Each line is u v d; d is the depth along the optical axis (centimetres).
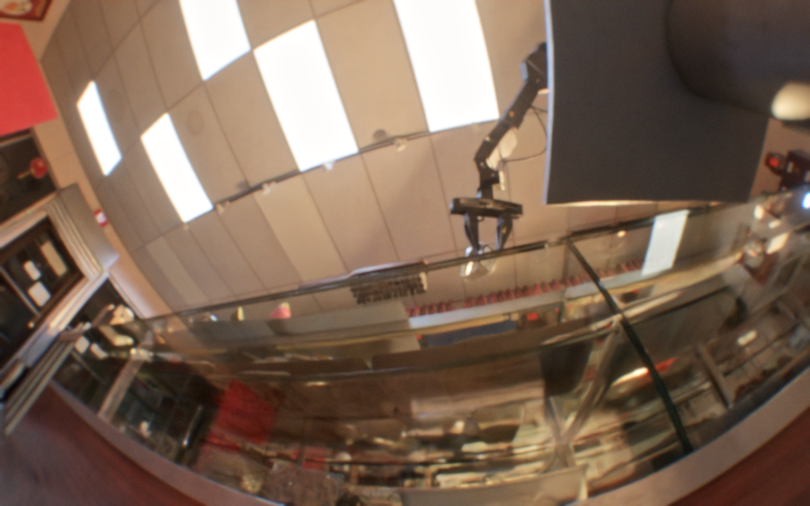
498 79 182.8
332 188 240.2
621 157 24.0
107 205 232.9
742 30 6.6
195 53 150.4
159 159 207.2
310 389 38.8
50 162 133.2
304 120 201.1
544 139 208.9
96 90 137.4
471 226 50.9
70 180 171.2
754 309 30.7
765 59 6.1
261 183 234.6
